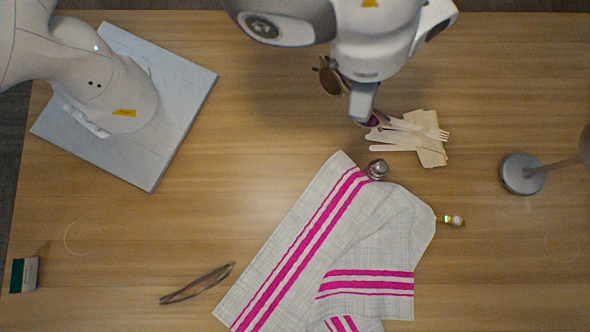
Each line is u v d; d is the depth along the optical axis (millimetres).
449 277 673
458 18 786
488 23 785
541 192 709
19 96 1697
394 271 669
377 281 658
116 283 660
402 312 657
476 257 681
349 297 646
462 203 702
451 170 715
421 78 755
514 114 742
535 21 788
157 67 733
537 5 1850
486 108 744
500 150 726
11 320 644
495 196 706
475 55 768
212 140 719
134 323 646
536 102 749
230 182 702
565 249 687
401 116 737
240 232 683
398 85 751
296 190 701
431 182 710
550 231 694
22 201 687
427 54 767
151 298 656
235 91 742
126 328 644
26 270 629
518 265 680
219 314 650
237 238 680
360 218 691
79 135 700
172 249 674
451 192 706
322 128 728
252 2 260
